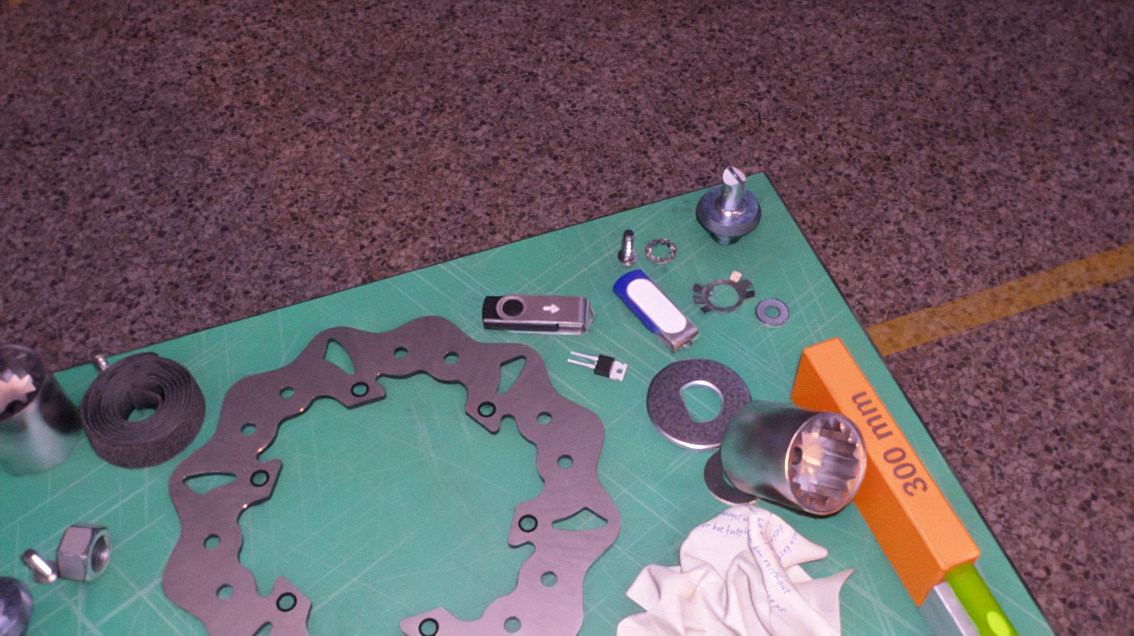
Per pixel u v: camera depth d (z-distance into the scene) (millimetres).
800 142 1761
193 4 1967
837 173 1722
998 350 1531
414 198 1700
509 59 1877
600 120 1793
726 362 592
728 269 628
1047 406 1479
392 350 592
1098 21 1919
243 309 1583
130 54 1893
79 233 1666
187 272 1622
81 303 1591
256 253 1641
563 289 621
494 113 1804
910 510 492
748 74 1851
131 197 1707
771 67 1860
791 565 520
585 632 508
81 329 1565
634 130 1779
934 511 492
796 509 543
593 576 524
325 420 574
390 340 596
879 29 1913
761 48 1888
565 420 567
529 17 1939
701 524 538
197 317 1575
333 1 1968
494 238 1654
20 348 543
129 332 1561
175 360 596
